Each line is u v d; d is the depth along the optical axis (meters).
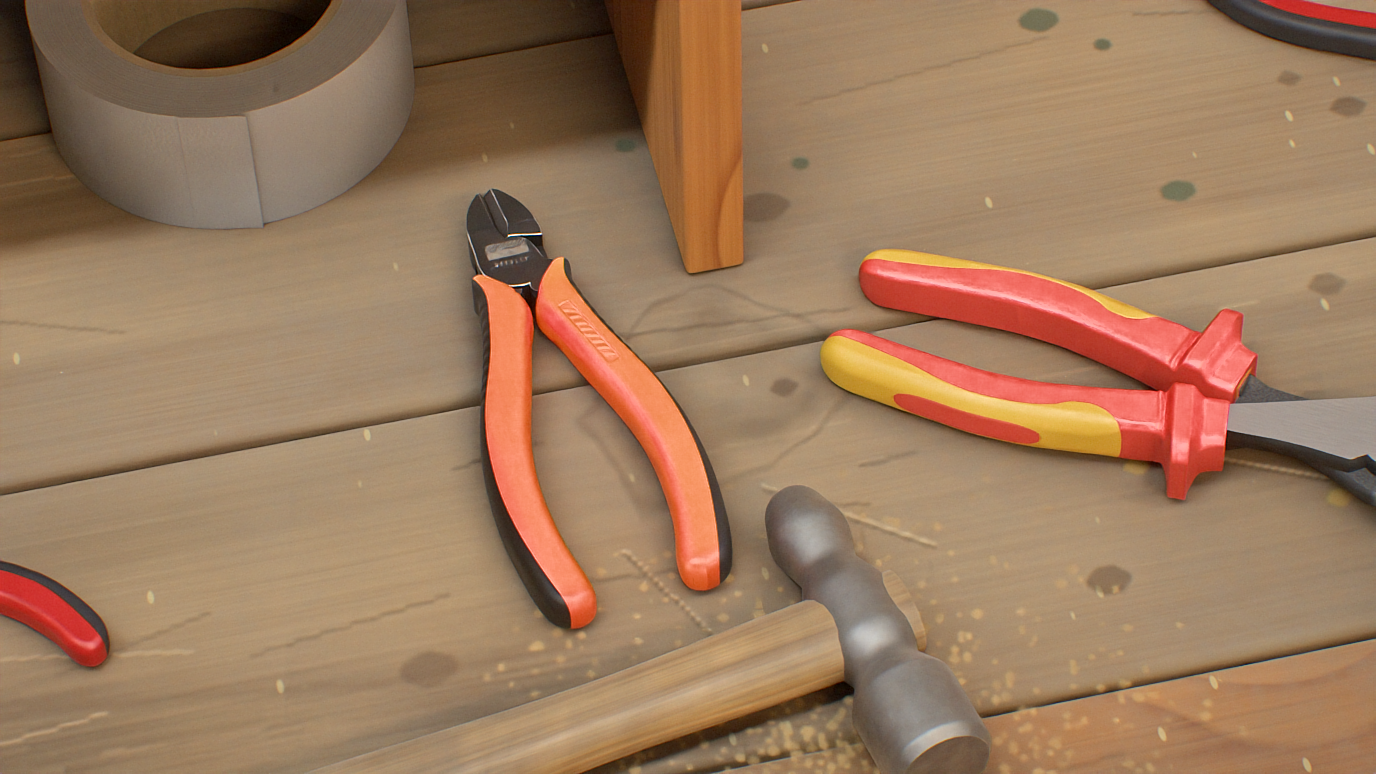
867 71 1.112
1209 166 1.083
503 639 0.976
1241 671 0.962
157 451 1.021
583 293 1.056
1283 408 0.996
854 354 1.016
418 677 0.968
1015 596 0.981
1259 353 1.035
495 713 0.960
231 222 1.073
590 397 1.030
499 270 1.045
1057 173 1.082
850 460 1.013
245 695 0.966
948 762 0.922
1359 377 1.028
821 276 1.058
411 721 0.959
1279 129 1.092
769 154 1.090
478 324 1.049
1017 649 0.969
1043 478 1.007
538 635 0.976
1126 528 0.995
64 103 1.064
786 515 0.974
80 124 1.063
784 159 1.089
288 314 1.053
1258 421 0.993
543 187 1.084
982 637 0.972
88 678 0.971
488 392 1.014
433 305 1.054
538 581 0.971
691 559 0.974
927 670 0.929
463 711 0.961
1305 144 1.088
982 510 1.000
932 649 0.970
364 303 1.055
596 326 1.028
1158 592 0.980
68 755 0.954
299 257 1.068
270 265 1.066
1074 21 1.124
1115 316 1.019
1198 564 0.986
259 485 1.012
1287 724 0.951
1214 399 0.999
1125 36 1.119
